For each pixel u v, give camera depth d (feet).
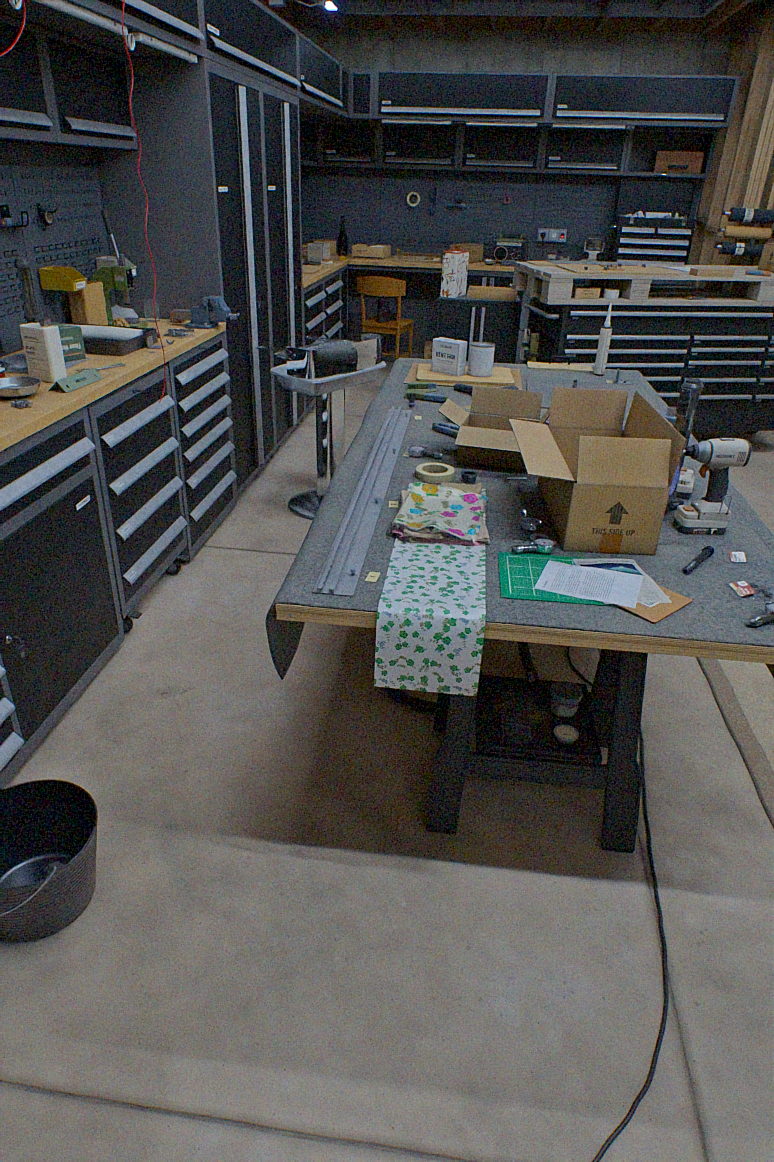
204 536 11.515
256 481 14.179
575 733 6.632
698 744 7.843
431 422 8.790
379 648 4.994
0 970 5.413
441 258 20.604
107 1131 4.528
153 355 9.253
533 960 5.607
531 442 6.222
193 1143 4.486
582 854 6.508
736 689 8.694
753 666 9.125
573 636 4.835
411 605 4.954
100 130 9.279
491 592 5.191
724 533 6.200
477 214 21.301
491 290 17.552
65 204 10.400
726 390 15.614
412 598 5.055
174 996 5.281
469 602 5.034
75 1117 4.590
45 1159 4.391
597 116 18.319
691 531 6.150
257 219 12.647
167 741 7.639
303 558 5.568
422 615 4.894
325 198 21.651
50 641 7.440
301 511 12.820
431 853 6.469
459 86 18.498
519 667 8.992
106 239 11.078
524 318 20.858
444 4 15.763
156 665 8.808
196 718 7.975
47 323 7.683
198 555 11.368
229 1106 4.669
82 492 7.785
